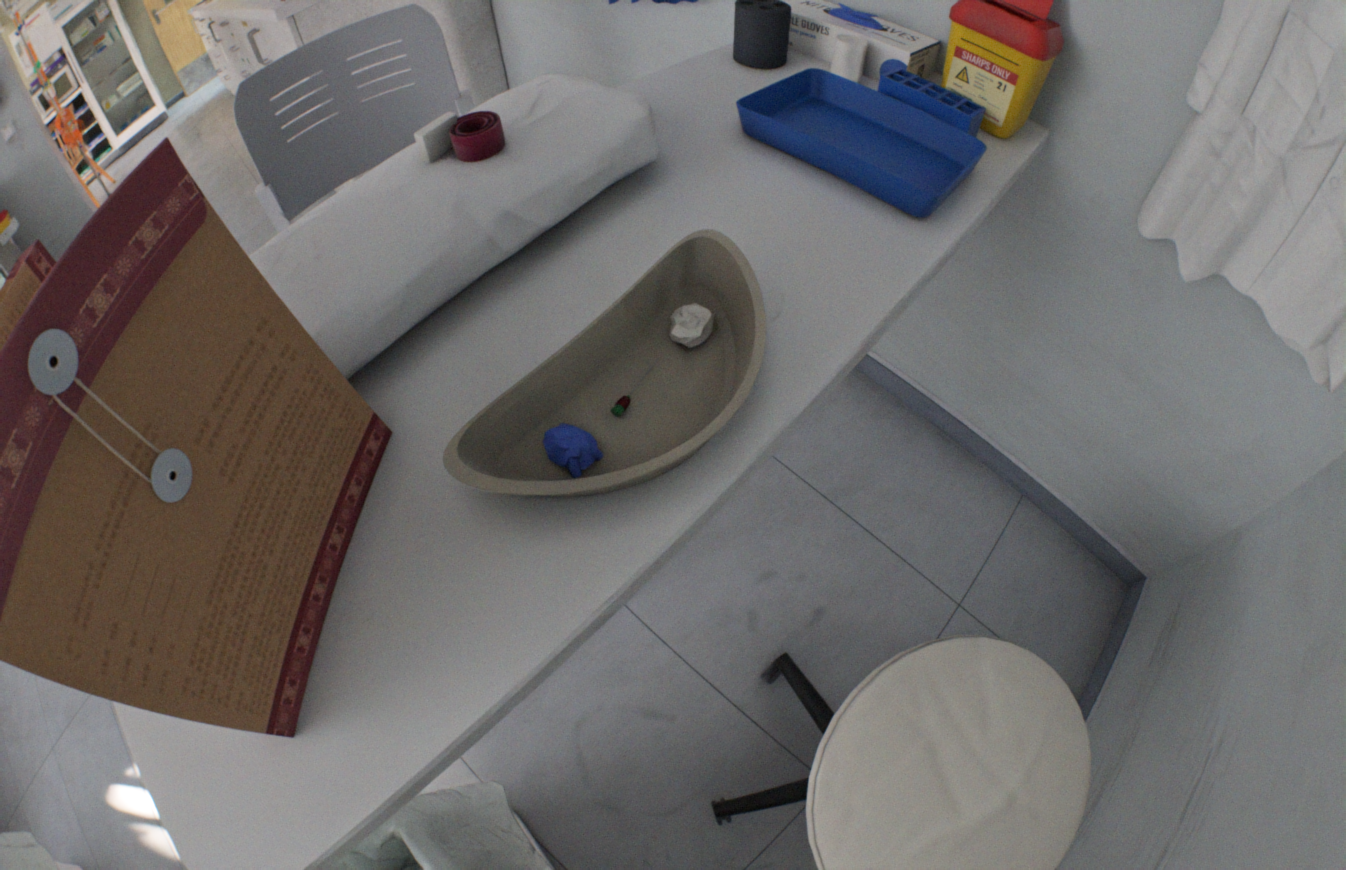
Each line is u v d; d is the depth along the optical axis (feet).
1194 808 1.228
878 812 1.400
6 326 0.583
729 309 1.313
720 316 1.338
